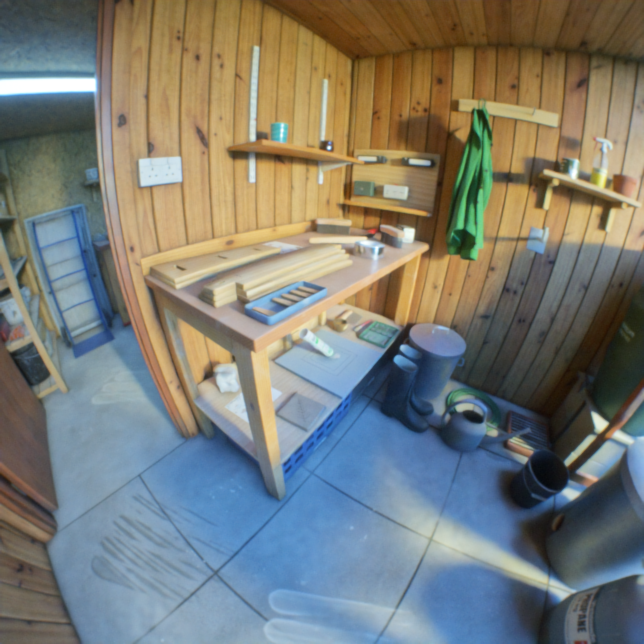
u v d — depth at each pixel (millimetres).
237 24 545
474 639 402
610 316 876
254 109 804
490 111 859
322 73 982
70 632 267
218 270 732
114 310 2190
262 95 810
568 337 1075
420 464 1097
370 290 1775
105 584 465
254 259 838
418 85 996
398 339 1701
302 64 865
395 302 1698
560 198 860
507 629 400
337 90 1121
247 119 819
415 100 1052
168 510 807
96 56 321
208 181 821
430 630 463
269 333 479
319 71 961
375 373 1637
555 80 594
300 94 952
